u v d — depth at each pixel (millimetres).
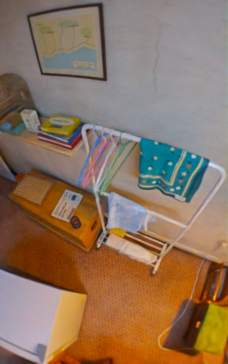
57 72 863
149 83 710
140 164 764
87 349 1250
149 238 1741
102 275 1685
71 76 842
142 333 1324
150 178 811
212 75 551
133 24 535
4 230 2007
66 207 1600
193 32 465
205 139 779
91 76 801
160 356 1171
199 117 714
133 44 602
